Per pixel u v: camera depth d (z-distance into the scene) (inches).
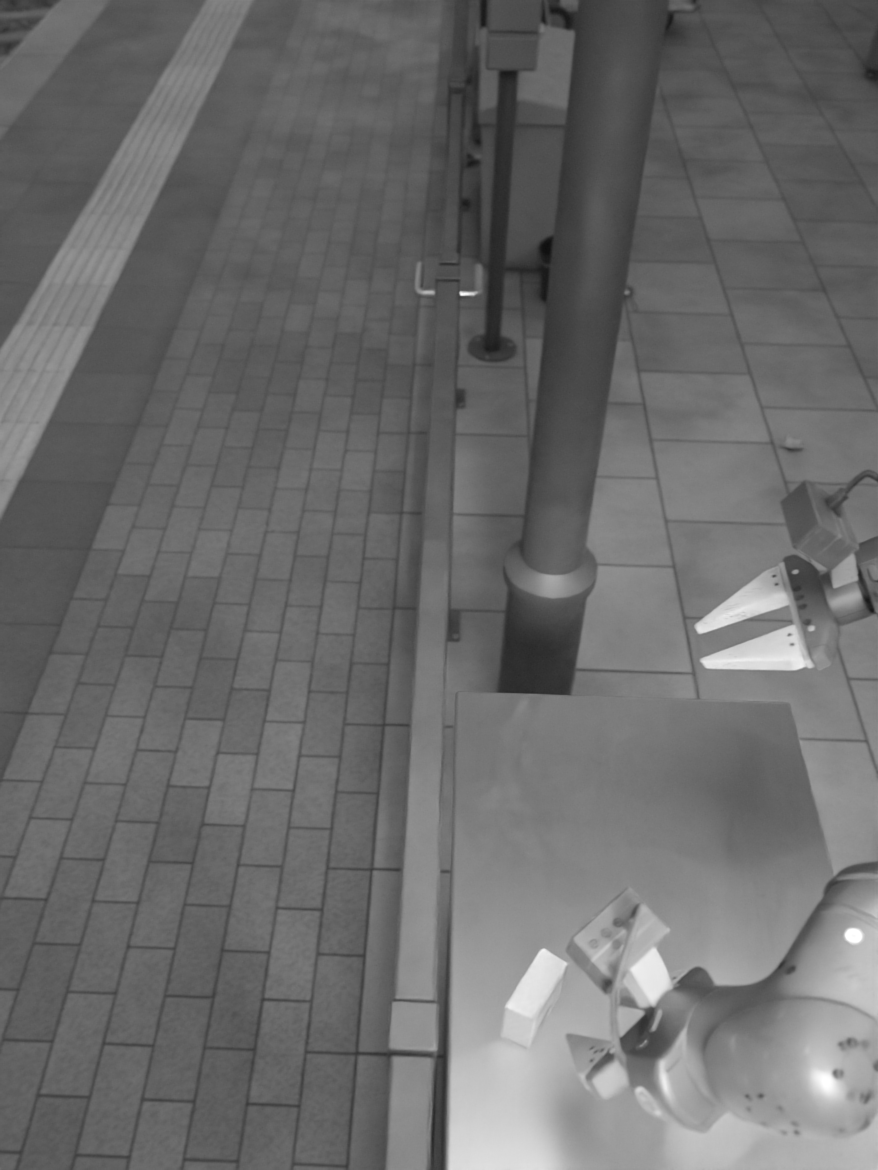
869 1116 25.40
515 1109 39.21
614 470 129.88
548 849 46.96
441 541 60.05
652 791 49.18
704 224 176.44
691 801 48.82
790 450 133.07
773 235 173.91
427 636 54.88
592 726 51.83
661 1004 31.23
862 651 109.19
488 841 47.22
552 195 155.54
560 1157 38.06
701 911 44.92
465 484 127.68
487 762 50.25
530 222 158.85
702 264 166.76
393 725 101.83
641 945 31.61
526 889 45.57
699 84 221.35
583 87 53.49
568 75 154.66
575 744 51.05
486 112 146.33
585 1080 32.54
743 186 186.88
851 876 29.05
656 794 49.07
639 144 55.36
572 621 80.90
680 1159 38.06
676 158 194.99
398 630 110.63
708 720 52.16
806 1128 25.69
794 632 36.96
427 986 41.68
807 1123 25.53
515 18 115.30
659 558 118.80
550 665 83.83
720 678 106.42
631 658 108.19
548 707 52.64
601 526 122.53
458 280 81.05
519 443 133.53
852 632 111.07
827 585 36.83
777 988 27.31
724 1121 38.98
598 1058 33.25
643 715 52.34
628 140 54.76
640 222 176.72
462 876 45.98
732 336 151.86
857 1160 38.09
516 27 115.95
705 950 43.68
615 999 30.25
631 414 138.17
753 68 228.31
